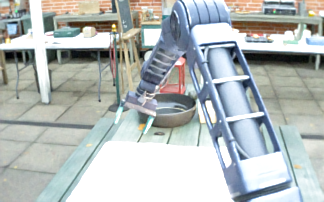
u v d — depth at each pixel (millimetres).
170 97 2106
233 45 693
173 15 736
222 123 601
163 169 1470
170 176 1417
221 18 706
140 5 6139
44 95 4274
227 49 700
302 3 5310
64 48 4194
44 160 3047
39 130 3641
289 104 4098
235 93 637
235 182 569
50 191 1843
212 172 1432
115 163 1527
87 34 4440
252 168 555
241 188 552
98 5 6186
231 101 630
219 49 683
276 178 542
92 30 4481
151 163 1519
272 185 537
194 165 1490
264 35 4217
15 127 3727
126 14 4302
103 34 4662
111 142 1702
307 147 3090
